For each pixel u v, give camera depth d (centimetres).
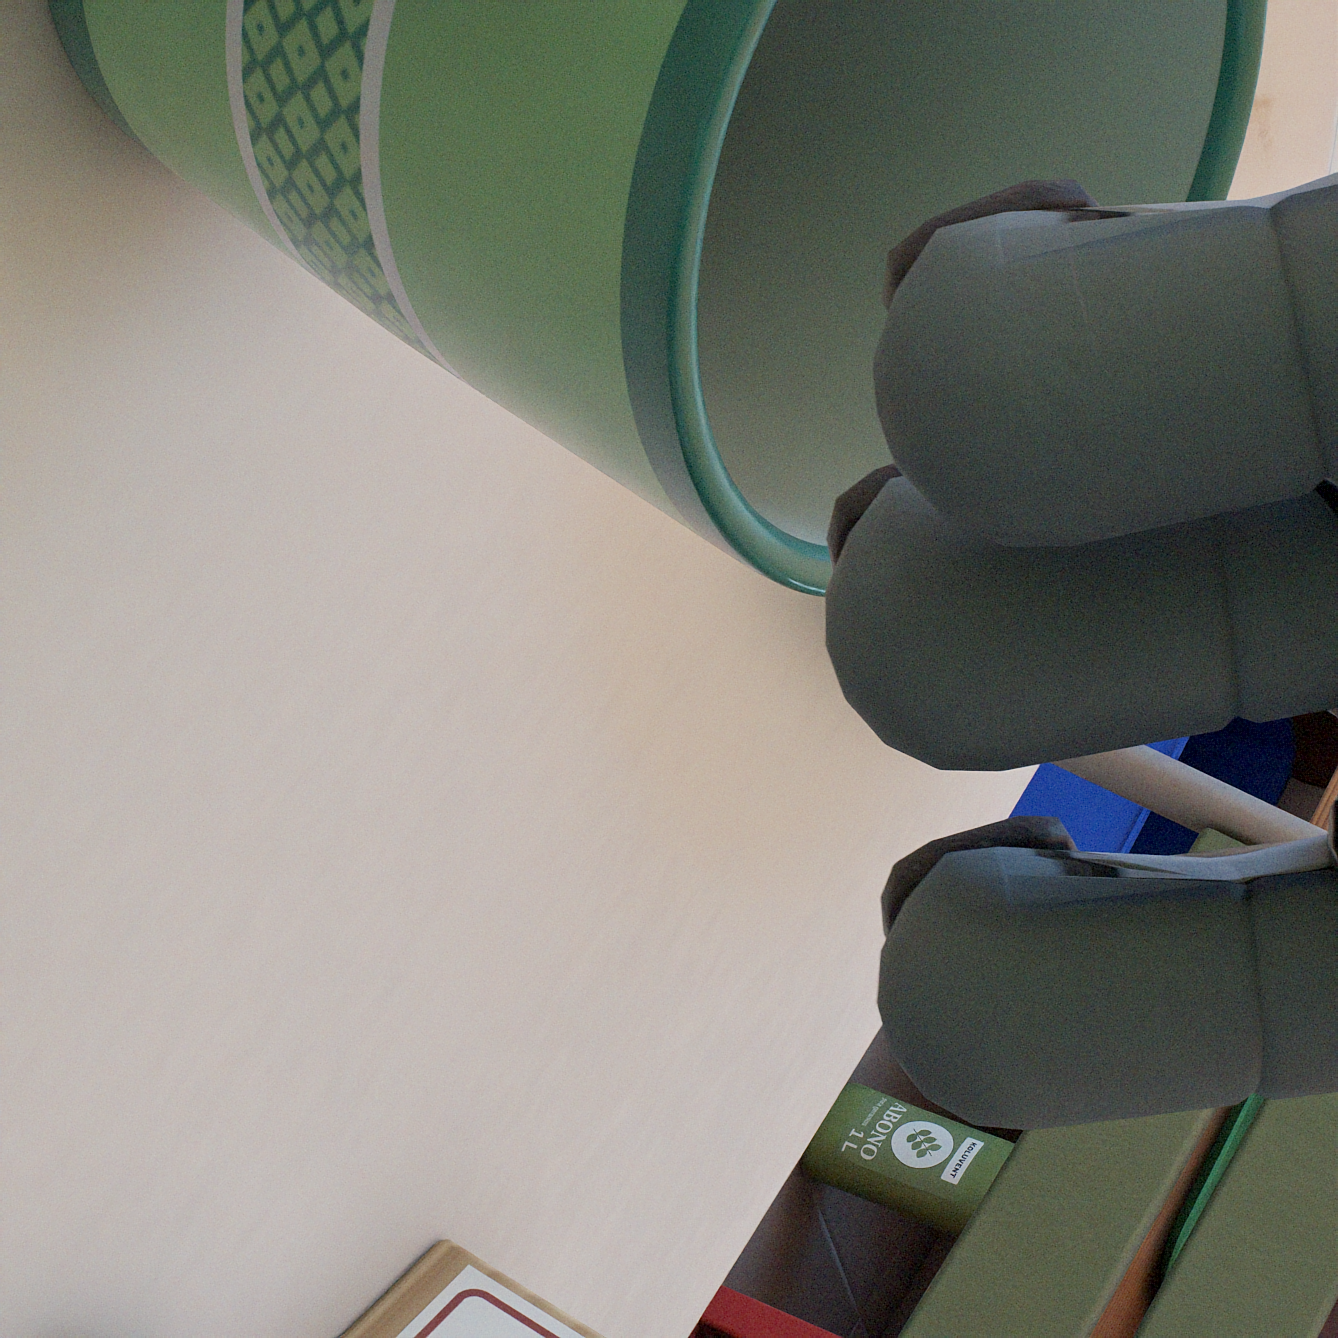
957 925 13.2
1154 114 30.0
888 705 12.8
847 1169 231.1
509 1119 46.2
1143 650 12.5
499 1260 47.0
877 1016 57.3
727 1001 51.6
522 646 42.9
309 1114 41.3
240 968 39.0
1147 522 11.4
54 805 34.9
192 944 38.0
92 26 30.3
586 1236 49.4
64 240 32.6
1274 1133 101.3
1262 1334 96.4
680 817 48.4
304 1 26.8
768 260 32.2
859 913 55.3
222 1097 39.4
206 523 36.0
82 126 32.3
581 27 24.2
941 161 31.7
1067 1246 98.9
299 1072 40.8
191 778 37.1
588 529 43.7
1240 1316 96.9
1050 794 244.5
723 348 31.4
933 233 11.8
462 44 25.3
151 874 36.9
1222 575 12.4
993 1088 13.2
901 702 12.8
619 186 24.2
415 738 41.2
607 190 24.3
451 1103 44.5
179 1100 38.6
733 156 33.0
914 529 12.7
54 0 30.9
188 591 36.1
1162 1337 96.5
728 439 29.8
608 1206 49.8
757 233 32.5
